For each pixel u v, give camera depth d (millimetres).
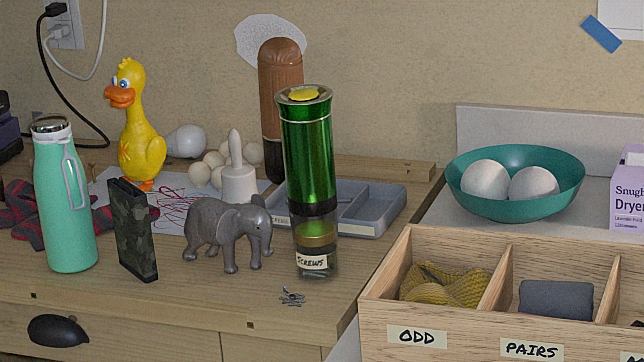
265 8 2053
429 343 1453
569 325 1383
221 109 2160
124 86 1983
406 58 2000
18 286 1788
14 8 2228
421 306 1438
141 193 1723
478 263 1612
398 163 2023
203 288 1734
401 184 1996
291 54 1935
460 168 1901
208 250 1814
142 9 2136
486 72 1962
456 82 1986
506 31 1924
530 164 1923
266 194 1998
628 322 1543
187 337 1768
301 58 1954
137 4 2135
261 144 2159
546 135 1948
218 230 1707
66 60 2233
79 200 1763
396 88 2027
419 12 1961
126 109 2020
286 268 1769
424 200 1942
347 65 2042
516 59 1936
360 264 1764
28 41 2246
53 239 1775
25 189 2059
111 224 1918
